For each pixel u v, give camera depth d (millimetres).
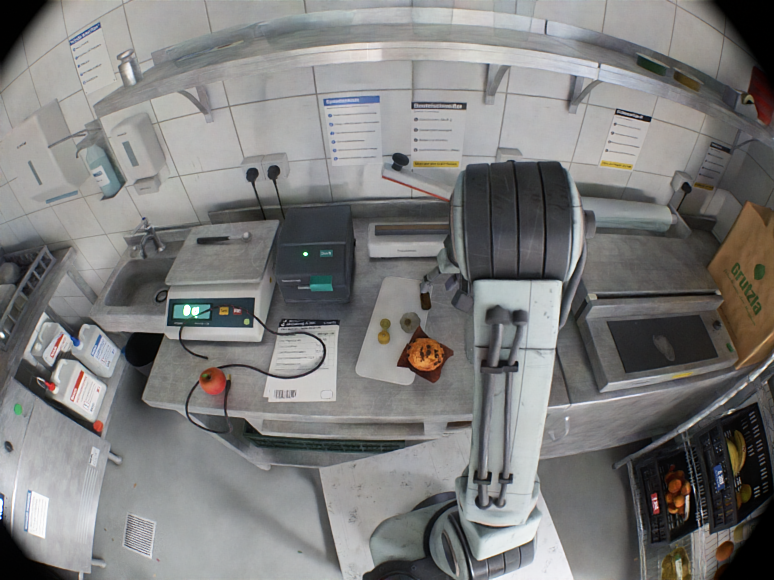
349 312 853
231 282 788
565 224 141
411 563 332
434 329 811
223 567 1101
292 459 1265
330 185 1036
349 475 578
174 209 1086
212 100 801
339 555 482
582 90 753
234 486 1355
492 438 193
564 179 143
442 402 693
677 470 1075
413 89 801
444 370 741
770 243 507
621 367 646
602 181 973
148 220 1033
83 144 759
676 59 601
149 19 584
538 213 145
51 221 1074
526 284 160
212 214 1068
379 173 1003
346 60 496
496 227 152
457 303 460
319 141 920
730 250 682
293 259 799
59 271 1099
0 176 834
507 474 190
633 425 1001
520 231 149
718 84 585
